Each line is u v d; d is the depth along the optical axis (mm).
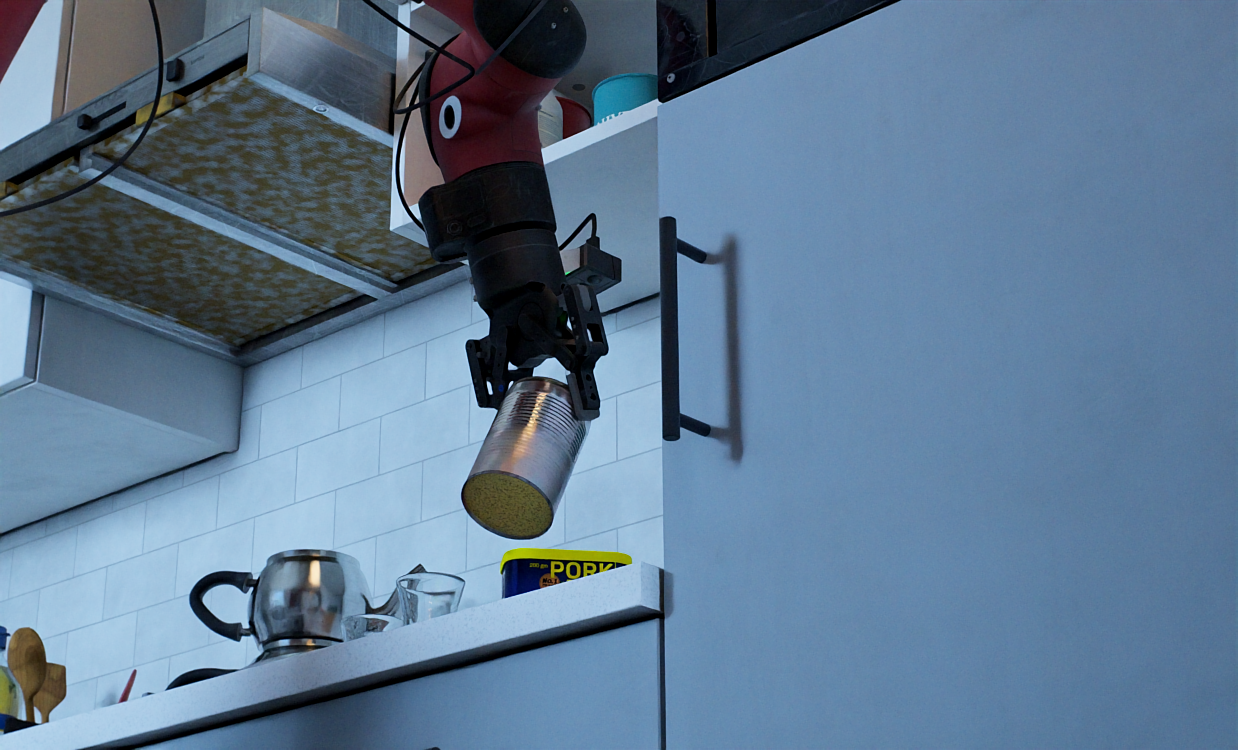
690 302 1544
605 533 2368
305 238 2568
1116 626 1246
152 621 2863
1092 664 1250
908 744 1316
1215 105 1304
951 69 1447
